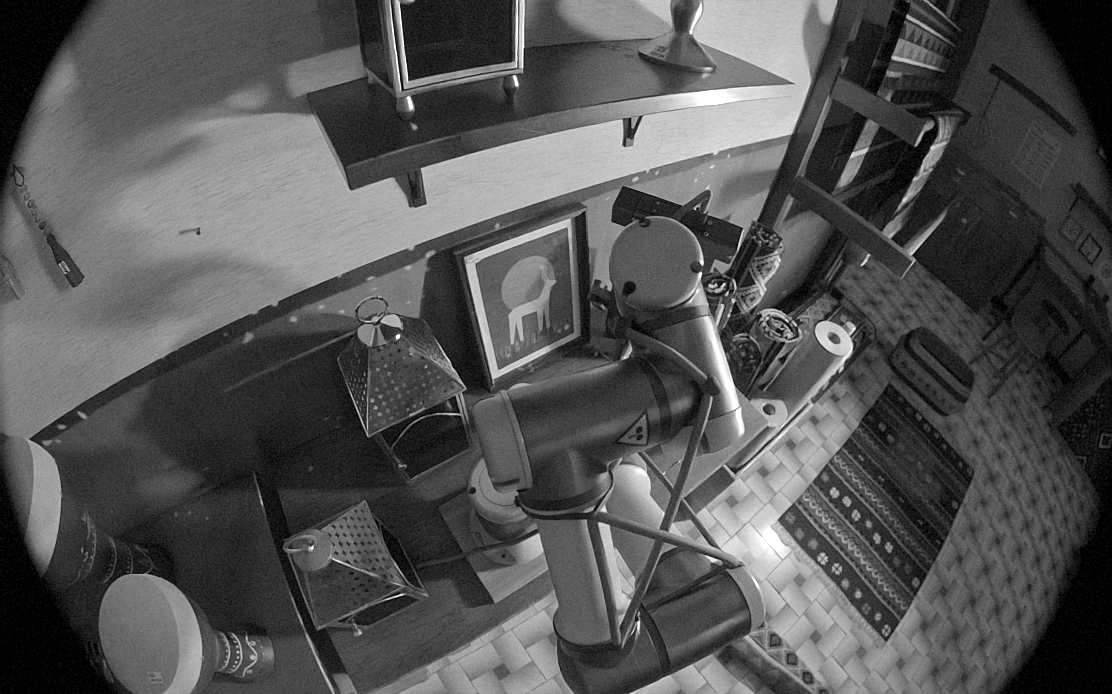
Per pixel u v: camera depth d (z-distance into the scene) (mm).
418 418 542
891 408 1742
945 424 1689
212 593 495
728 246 364
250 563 543
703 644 278
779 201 1098
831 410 1733
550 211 677
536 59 416
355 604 394
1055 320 1650
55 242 239
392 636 511
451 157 294
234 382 519
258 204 395
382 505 640
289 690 427
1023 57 1397
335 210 461
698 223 371
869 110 768
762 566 1301
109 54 192
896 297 2289
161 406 454
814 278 1999
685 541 239
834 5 681
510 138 311
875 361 1935
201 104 289
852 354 1710
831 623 1147
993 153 1965
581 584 259
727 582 308
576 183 667
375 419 495
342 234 488
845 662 1045
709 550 243
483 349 726
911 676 955
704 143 782
